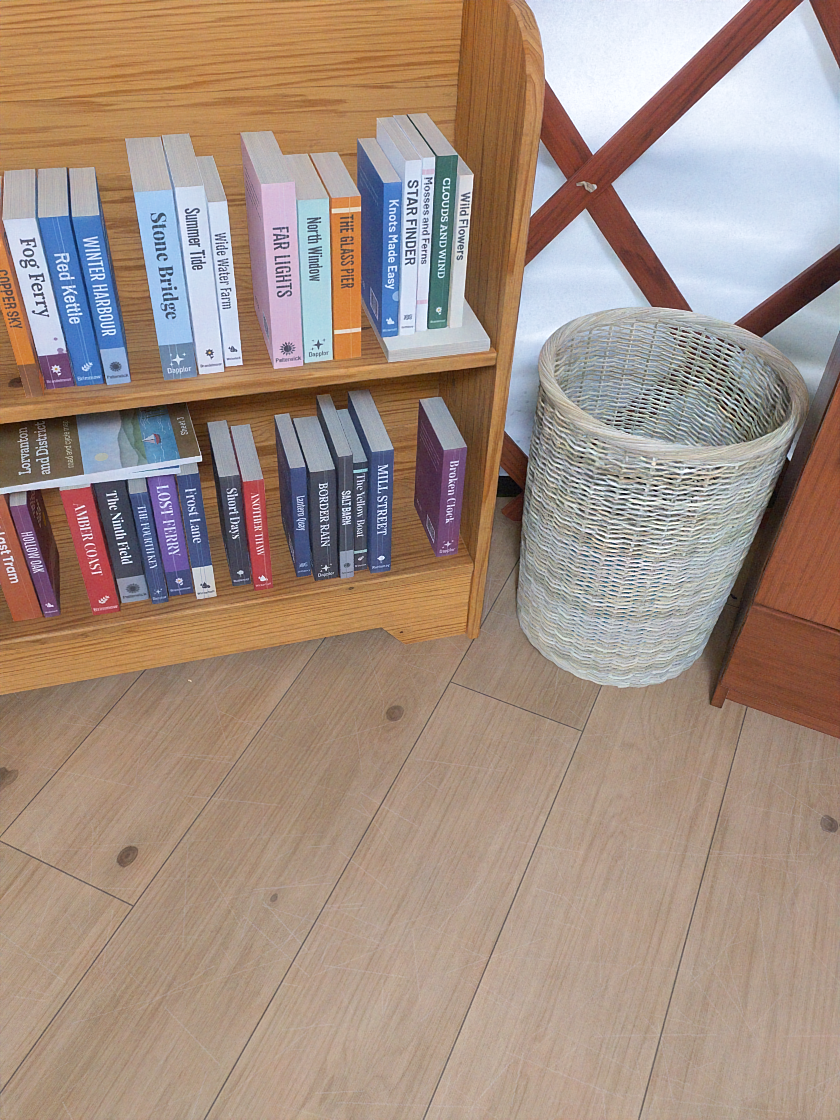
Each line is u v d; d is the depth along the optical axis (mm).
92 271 923
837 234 1313
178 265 938
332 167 991
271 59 1004
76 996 1019
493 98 980
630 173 1268
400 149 964
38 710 1280
